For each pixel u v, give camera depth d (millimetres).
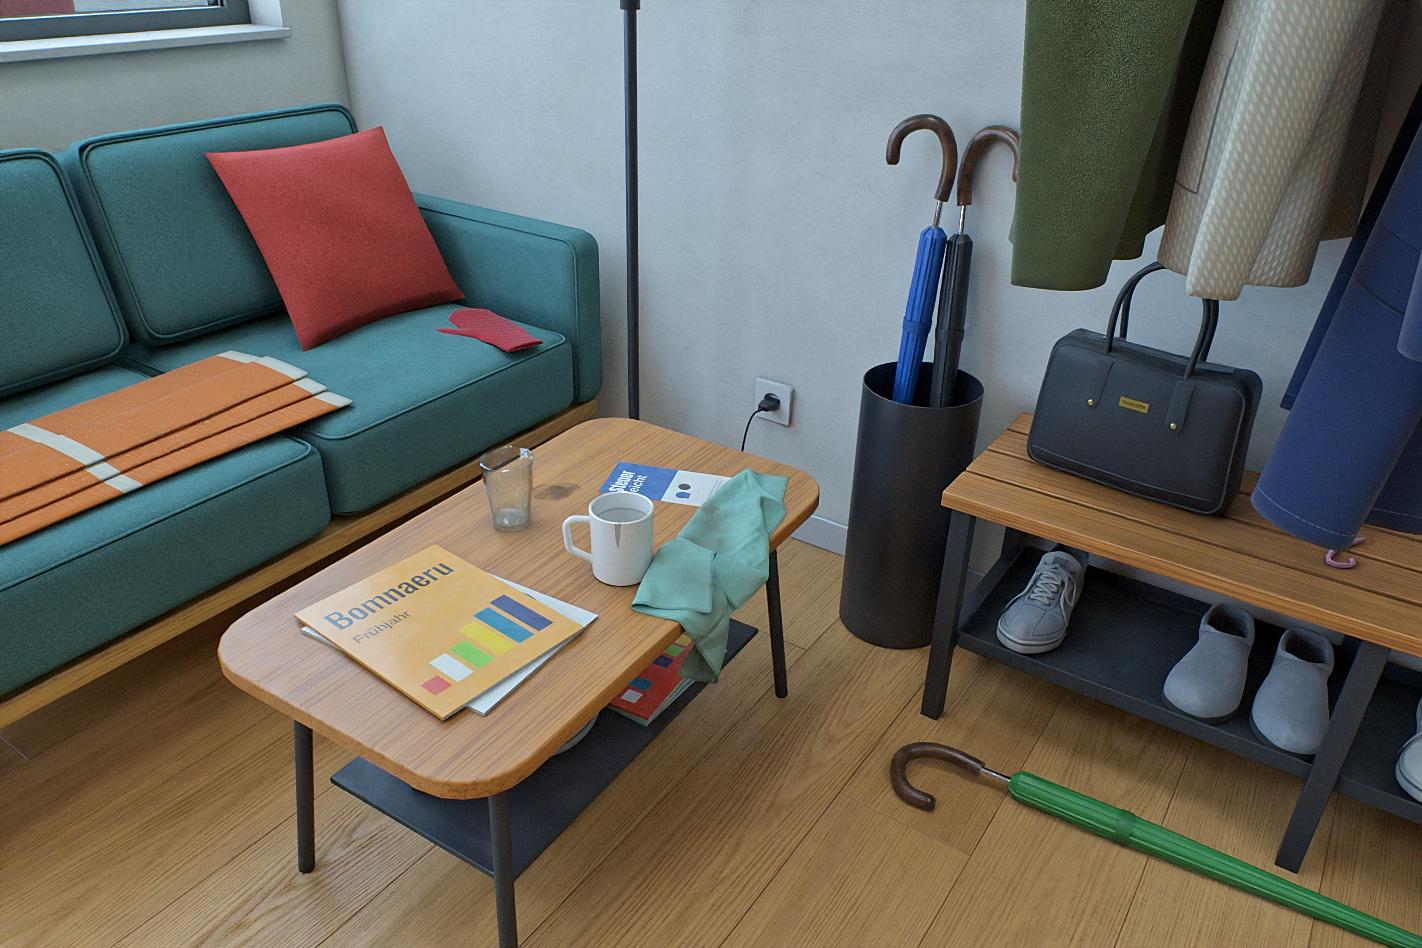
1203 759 1662
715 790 1579
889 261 1852
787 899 1408
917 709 1751
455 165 2363
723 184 1984
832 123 1812
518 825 1314
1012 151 1628
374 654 1195
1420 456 1103
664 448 1689
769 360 2081
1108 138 1057
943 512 1764
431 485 1920
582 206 2200
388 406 1779
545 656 1207
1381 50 1182
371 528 1826
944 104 1690
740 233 2005
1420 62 1330
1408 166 987
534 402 2049
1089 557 1854
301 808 1374
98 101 2017
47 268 1740
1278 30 911
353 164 2066
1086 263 1118
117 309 1854
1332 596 1320
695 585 1314
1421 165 972
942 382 1775
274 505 1604
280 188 1946
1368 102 1206
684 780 1595
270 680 1166
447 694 1138
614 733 1464
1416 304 928
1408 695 1574
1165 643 1673
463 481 1988
